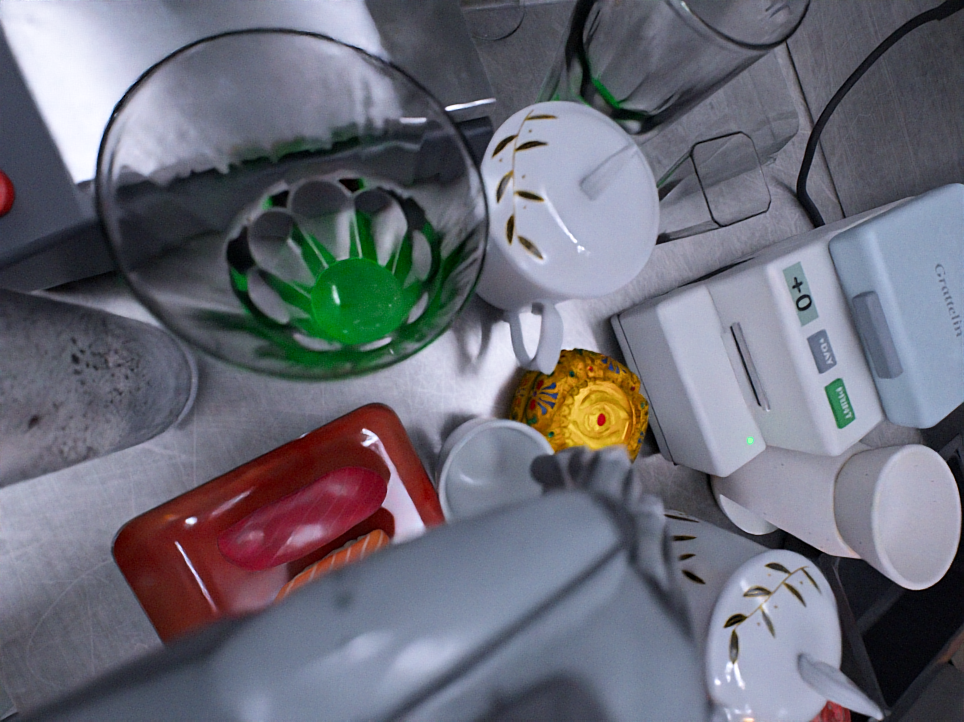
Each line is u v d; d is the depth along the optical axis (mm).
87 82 127
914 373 185
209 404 187
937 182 284
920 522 216
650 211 149
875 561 191
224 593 182
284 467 192
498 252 147
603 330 259
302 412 199
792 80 333
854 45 295
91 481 171
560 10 263
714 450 214
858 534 194
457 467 217
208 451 185
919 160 288
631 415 210
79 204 136
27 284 157
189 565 178
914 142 287
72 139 125
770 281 189
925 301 189
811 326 192
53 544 166
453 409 224
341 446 202
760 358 209
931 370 187
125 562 158
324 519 173
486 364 232
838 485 209
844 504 202
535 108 141
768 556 165
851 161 323
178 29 136
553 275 138
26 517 164
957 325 196
